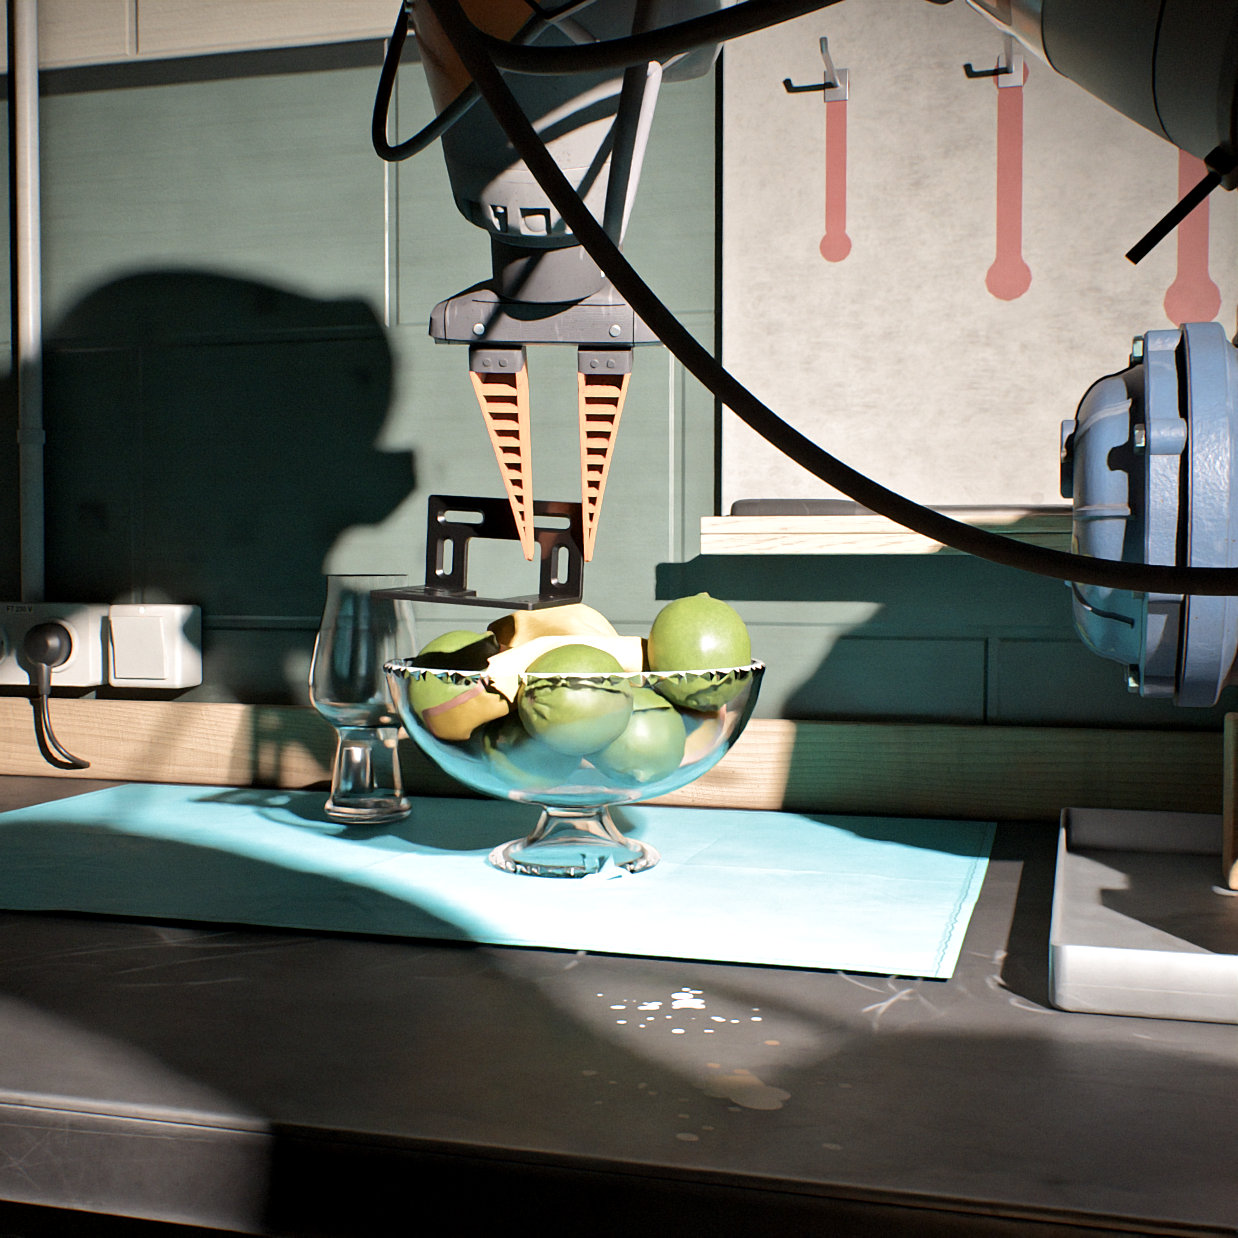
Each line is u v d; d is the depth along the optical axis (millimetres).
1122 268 1162
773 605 1262
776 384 1237
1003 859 1035
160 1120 560
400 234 1340
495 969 754
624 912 859
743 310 1242
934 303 1201
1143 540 777
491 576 1328
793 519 1164
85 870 978
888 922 838
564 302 840
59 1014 678
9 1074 598
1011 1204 479
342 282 1357
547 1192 519
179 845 1065
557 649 912
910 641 1232
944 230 1197
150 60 1401
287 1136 546
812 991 715
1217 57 274
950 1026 662
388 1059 617
